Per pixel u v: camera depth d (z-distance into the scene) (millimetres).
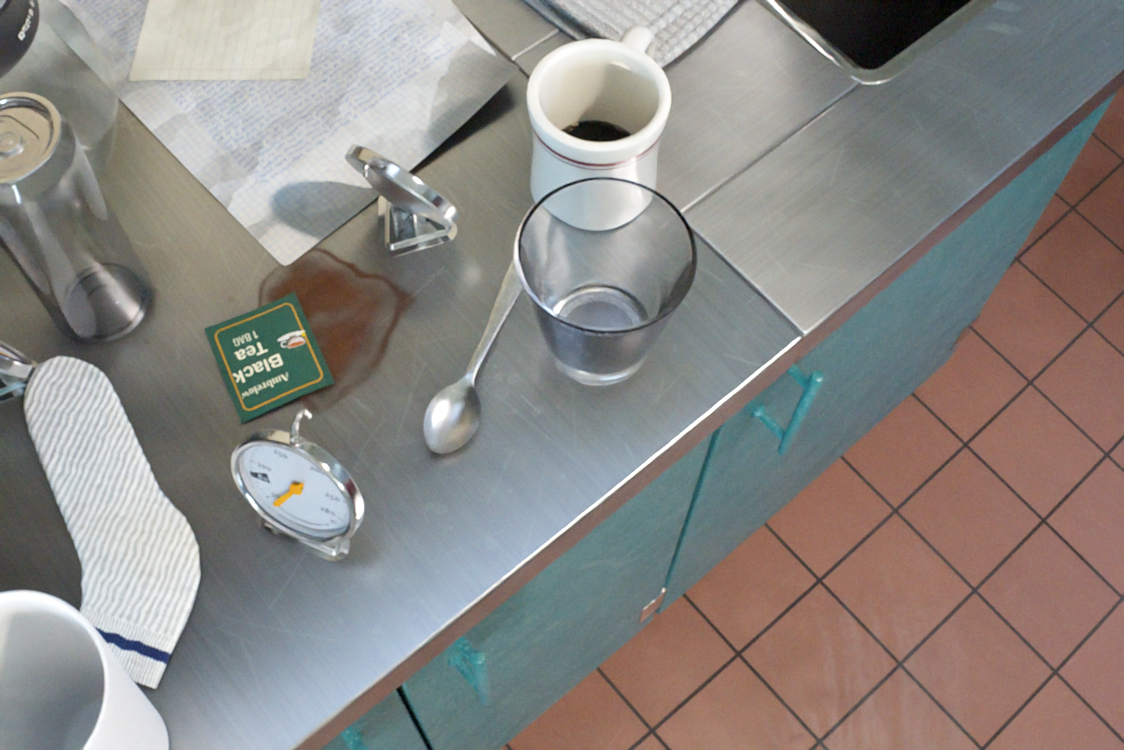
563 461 704
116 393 719
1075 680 1546
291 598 663
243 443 630
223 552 675
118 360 729
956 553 1628
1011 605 1594
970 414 1724
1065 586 1606
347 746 854
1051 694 1538
